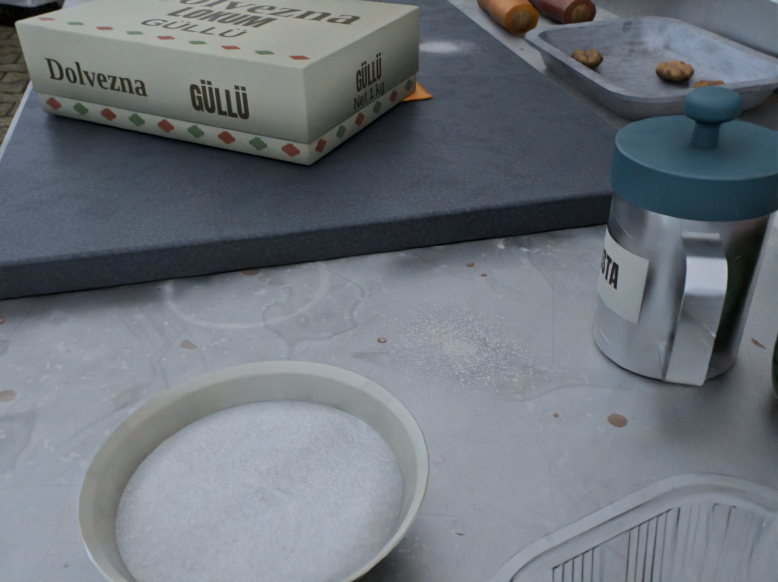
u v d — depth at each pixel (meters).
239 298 0.438
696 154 0.333
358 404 0.325
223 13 0.605
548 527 0.300
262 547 0.269
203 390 0.328
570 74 0.718
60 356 0.396
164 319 0.421
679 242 0.333
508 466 0.326
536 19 0.885
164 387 0.374
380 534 0.273
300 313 0.424
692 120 0.366
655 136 0.351
